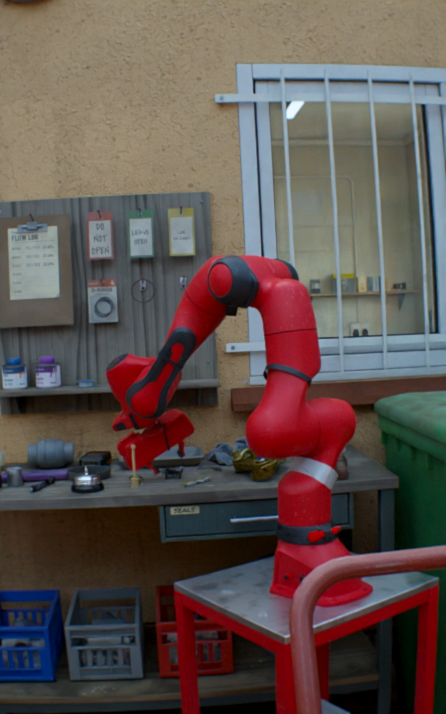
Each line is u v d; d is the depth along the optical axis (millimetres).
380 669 1920
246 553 2368
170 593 2247
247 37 2303
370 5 2328
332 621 1367
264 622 1375
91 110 2277
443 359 2390
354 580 1479
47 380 2195
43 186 2276
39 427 2304
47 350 2278
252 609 1443
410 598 1492
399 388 2347
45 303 2238
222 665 1974
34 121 2266
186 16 2286
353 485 1882
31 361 2276
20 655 1937
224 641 1972
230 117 2310
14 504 1821
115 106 2282
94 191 2289
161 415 1813
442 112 2371
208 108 2304
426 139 2398
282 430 1474
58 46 2261
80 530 2326
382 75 2340
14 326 2233
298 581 1503
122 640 2048
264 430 1473
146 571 2346
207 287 1685
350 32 2327
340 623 1379
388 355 2376
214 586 1584
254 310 2339
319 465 1537
